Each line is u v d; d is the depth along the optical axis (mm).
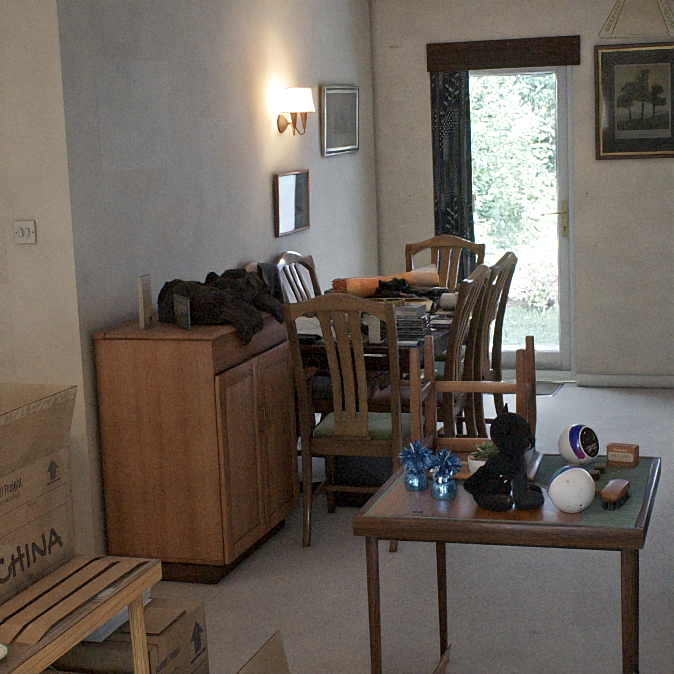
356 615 4974
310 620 4944
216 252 6508
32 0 5098
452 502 3855
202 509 5306
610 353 8732
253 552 5738
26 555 3109
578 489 3663
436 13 8719
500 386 4279
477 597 5106
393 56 8845
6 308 5337
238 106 6750
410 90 8847
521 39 8570
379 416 5982
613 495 3710
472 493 3788
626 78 8413
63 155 5161
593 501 3814
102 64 5413
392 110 8903
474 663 4503
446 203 8914
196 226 6286
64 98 5133
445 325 6449
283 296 7004
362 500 6295
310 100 7303
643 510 3707
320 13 7910
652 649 4558
